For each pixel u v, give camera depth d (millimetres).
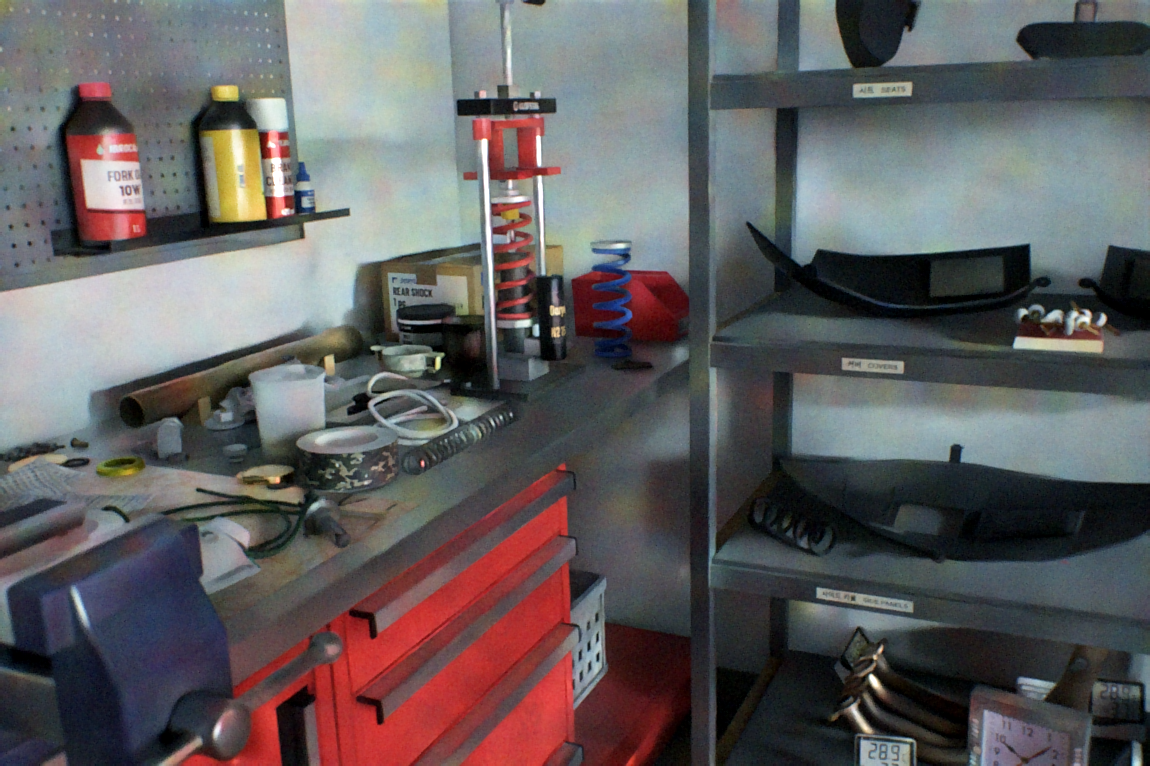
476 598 1444
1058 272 2052
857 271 2014
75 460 1461
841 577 1760
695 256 1734
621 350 2048
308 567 1088
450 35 2467
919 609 1713
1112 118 1958
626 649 2432
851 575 1761
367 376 1769
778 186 2180
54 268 1544
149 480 1372
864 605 1749
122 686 636
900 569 1778
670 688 2262
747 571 1822
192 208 1772
